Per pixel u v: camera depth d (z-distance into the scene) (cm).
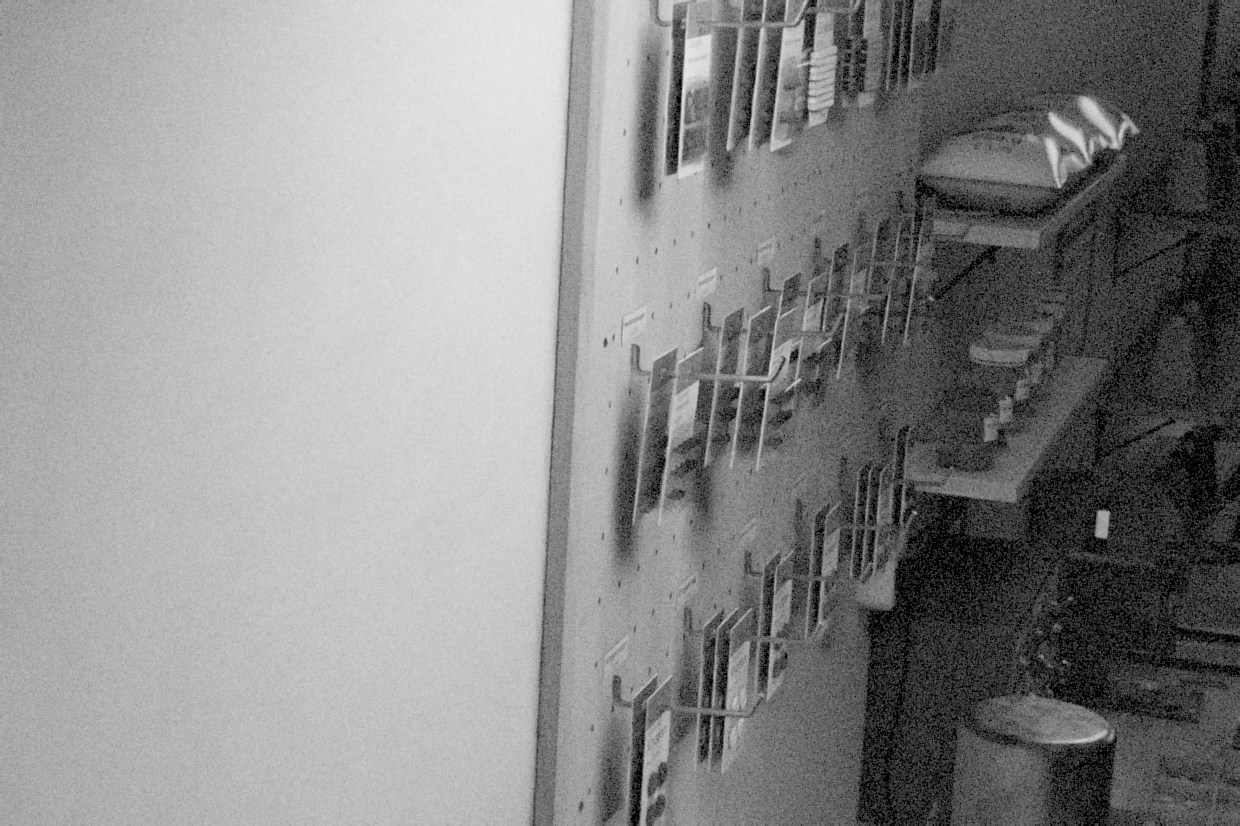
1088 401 520.9
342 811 160.0
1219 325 621.7
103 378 124.1
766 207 233.0
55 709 123.3
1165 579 371.7
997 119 336.9
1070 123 337.4
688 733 240.5
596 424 190.9
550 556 193.0
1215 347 597.0
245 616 142.9
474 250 171.0
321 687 154.5
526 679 192.1
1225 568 489.0
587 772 199.1
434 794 175.7
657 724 202.4
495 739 186.8
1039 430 337.6
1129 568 373.1
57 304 119.1
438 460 169.1
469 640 178.9
